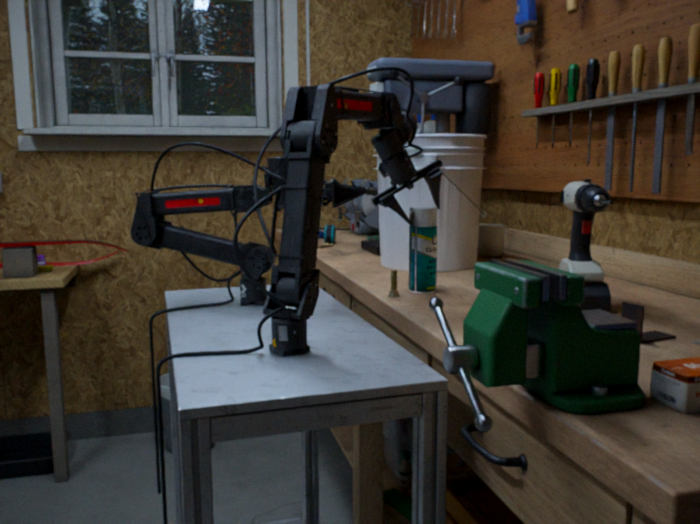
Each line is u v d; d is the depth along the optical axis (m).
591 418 0.714
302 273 1.087
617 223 1.603
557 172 1.799
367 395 0.929
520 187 1.998
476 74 2.022
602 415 0.722
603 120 1.595
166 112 2.829
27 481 2.448
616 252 1.584
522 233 2.018
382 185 1.744
